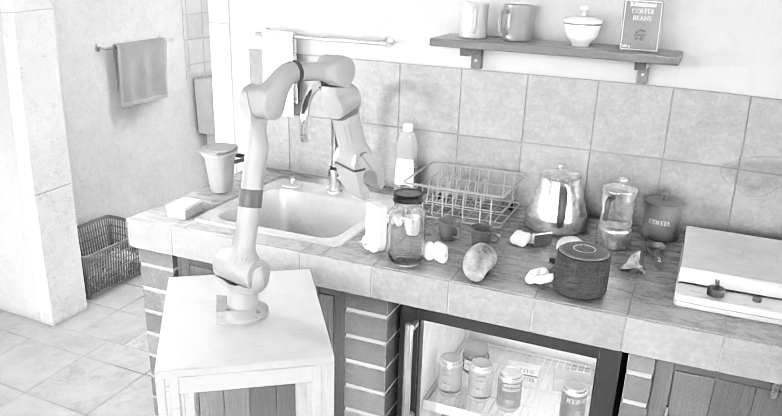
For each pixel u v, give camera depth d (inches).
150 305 85.53
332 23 91.73
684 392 64.00
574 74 82.09
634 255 70.53
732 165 78.11
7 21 112.87
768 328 60.64
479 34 80.28
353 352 76.04
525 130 85.90
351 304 74.24
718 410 63.23
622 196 74.10
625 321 62.34
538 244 76.23
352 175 68.24
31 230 125.22
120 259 145.73
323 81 63.96
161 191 176.32
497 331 70.78
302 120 81.85
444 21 86.05
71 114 147.02
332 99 64.63
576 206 79.50
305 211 92.41
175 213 81.17
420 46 88.15
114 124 158.53
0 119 120.50
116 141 159.93
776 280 63.64
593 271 63.40
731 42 74.71
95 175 155.87
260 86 57.59
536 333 69.20
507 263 72.29
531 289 66.73
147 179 171.09
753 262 67.45
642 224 80.36
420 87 89.37
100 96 153.45
